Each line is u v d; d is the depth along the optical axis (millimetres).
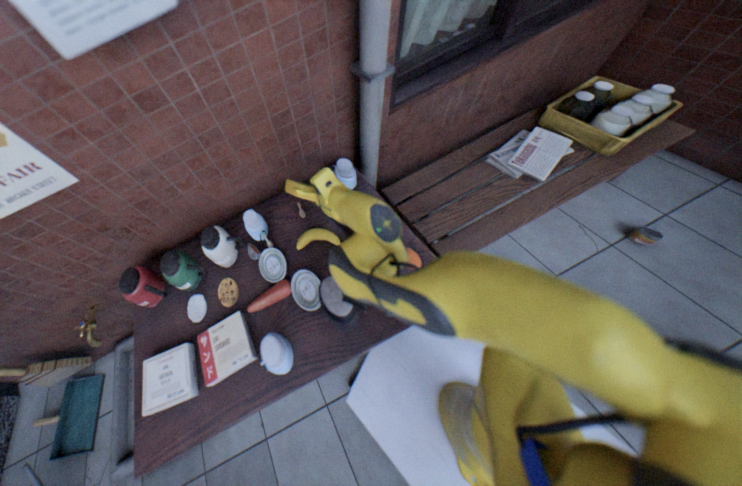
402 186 1211
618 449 303
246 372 694
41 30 350
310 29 617
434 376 644
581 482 300
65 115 543
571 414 379
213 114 673
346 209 568
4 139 529
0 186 590
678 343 258
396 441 598
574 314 264
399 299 410
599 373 242
